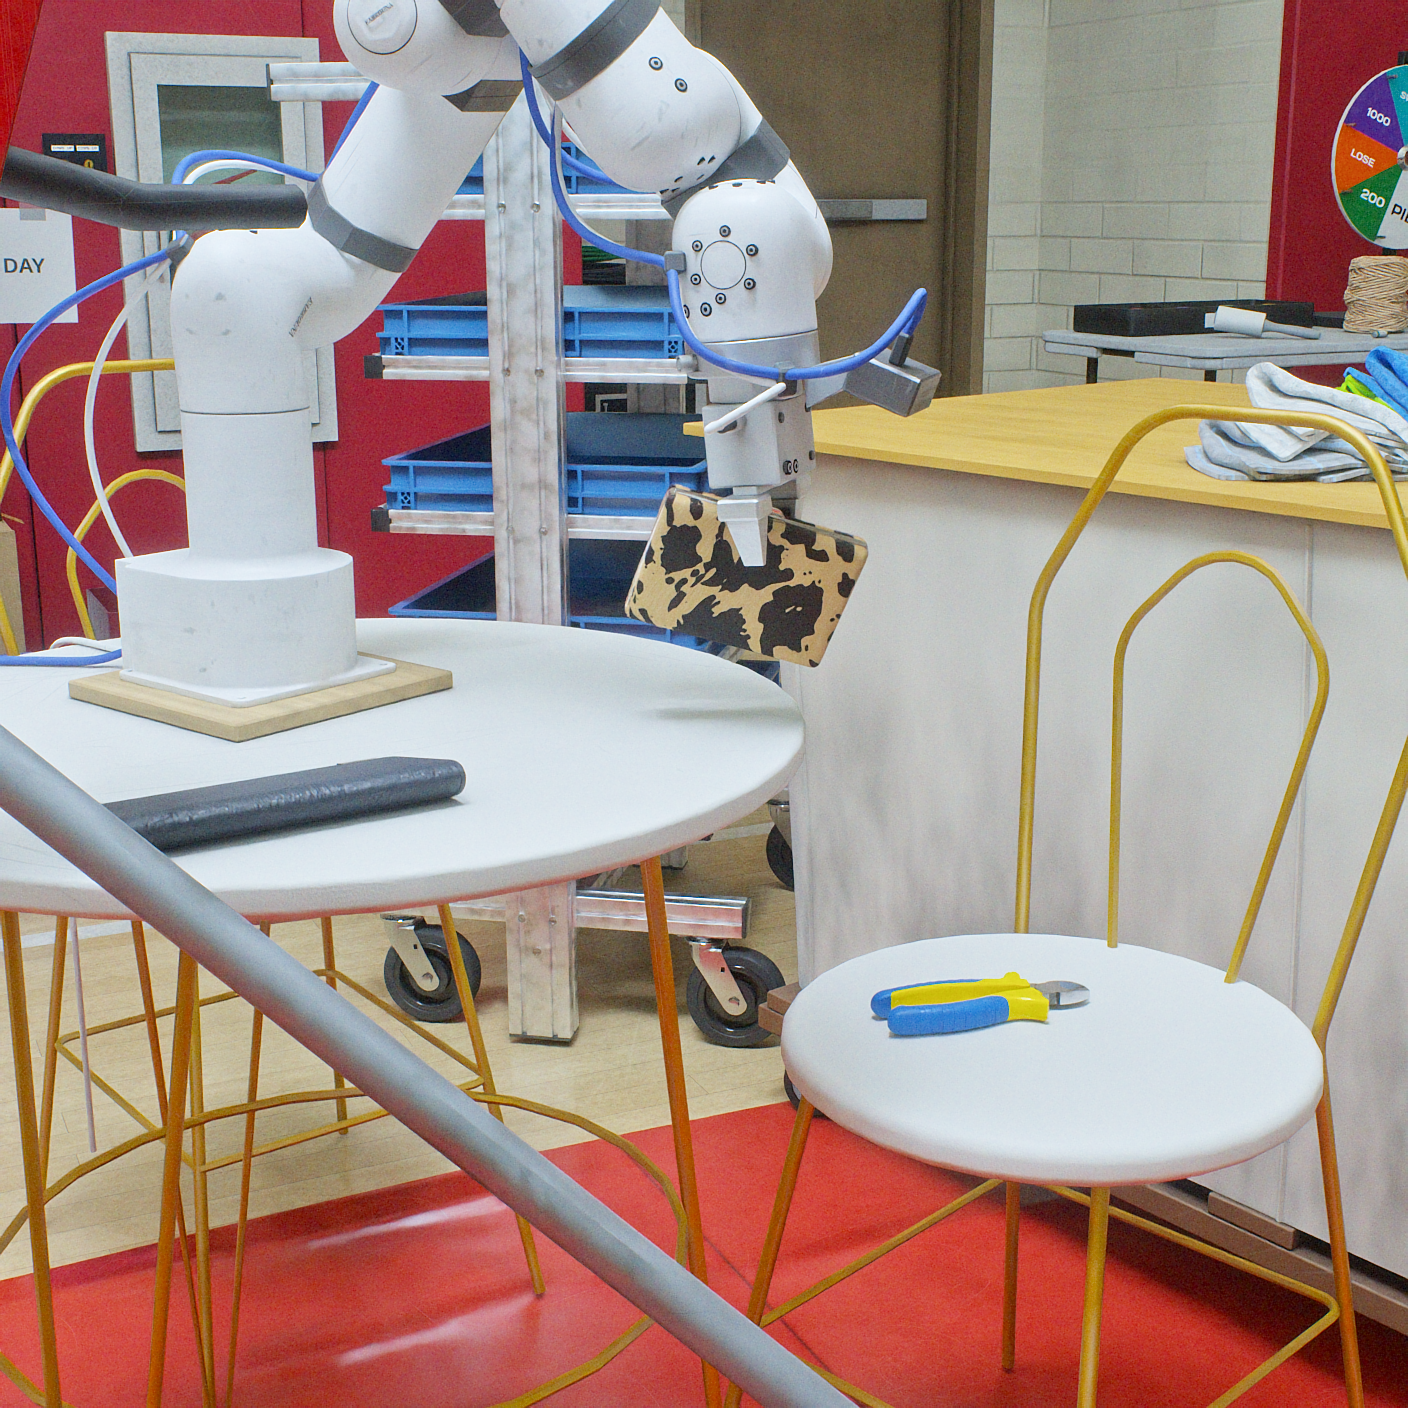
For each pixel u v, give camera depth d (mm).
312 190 1291
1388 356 1732
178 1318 1868
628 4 1078
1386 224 4634
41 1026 2532
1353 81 5077
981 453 1839
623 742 1162
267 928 1468
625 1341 1188
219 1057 2439
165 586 1221
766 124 1159
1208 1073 1319
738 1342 904
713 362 1086
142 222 959
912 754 1982
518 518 2300
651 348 2280
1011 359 6103
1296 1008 1676
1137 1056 1344
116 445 3947
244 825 977
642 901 2431
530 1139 2223
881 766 2025
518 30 1102
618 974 2696
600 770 1106
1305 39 4982
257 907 928
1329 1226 1461
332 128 3991
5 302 3797
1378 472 1386
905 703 1973
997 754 1885
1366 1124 1641
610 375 2278
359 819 1020
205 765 1118
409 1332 1843
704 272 1094
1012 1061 1337
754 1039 2449
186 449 1220
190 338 1191
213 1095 2335
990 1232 2018
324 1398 1742
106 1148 2205
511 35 1191
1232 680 1652
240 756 1136
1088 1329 1246
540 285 2228
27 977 2692
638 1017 2554
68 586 3968
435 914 2493
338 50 3962
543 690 1286
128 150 3803
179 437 3966
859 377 1094
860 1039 1375
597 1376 1773
